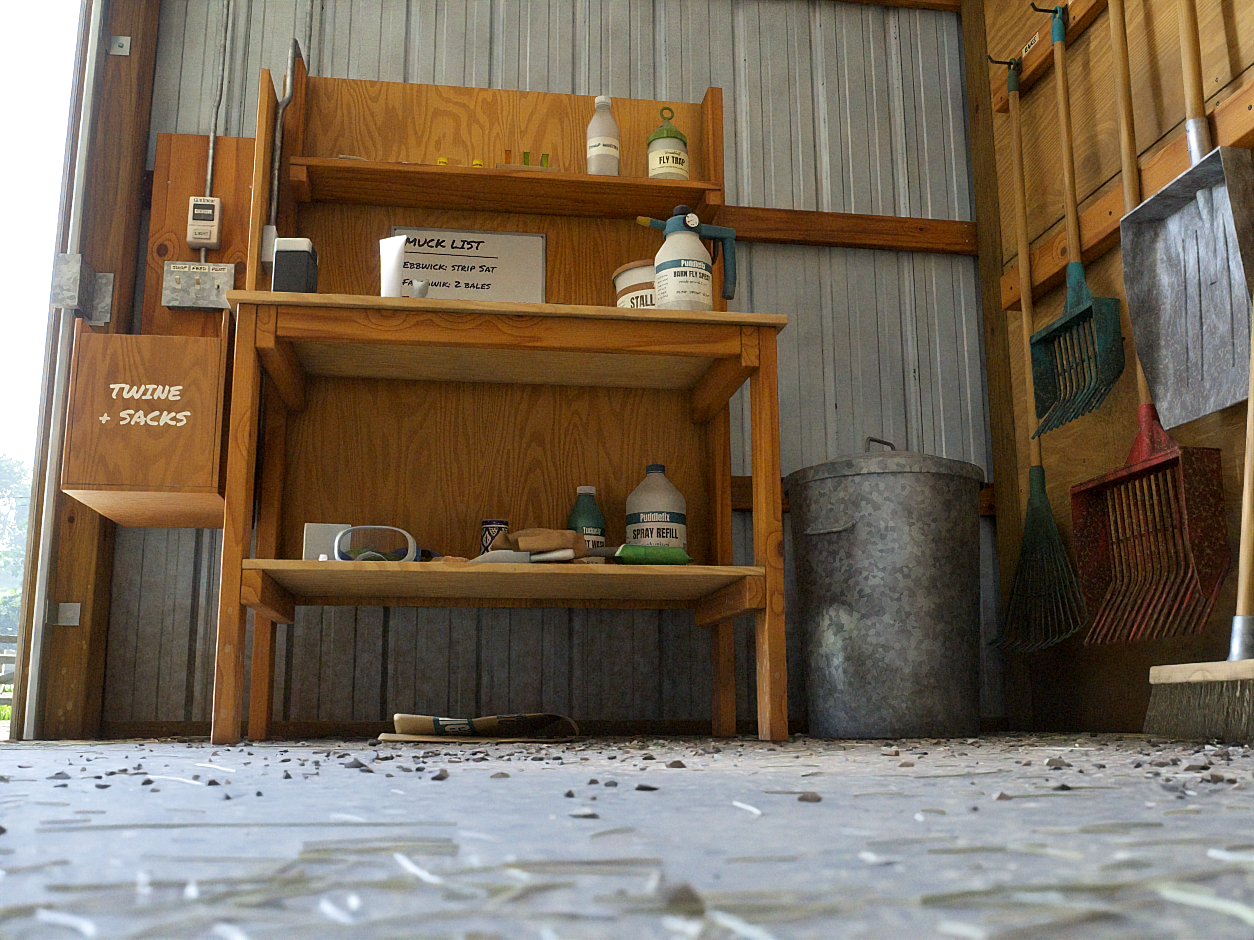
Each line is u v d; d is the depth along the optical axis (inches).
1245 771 42.66
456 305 93.60
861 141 134.34
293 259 93.48
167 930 11.89
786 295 129.28
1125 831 20.74
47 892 14.50
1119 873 15.92
